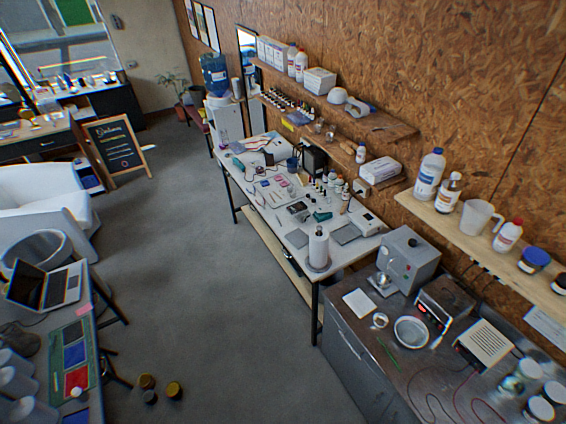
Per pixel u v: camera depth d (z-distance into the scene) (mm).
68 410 1335
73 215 2657
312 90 1798
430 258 1455
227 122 3481
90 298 1753
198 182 3813
